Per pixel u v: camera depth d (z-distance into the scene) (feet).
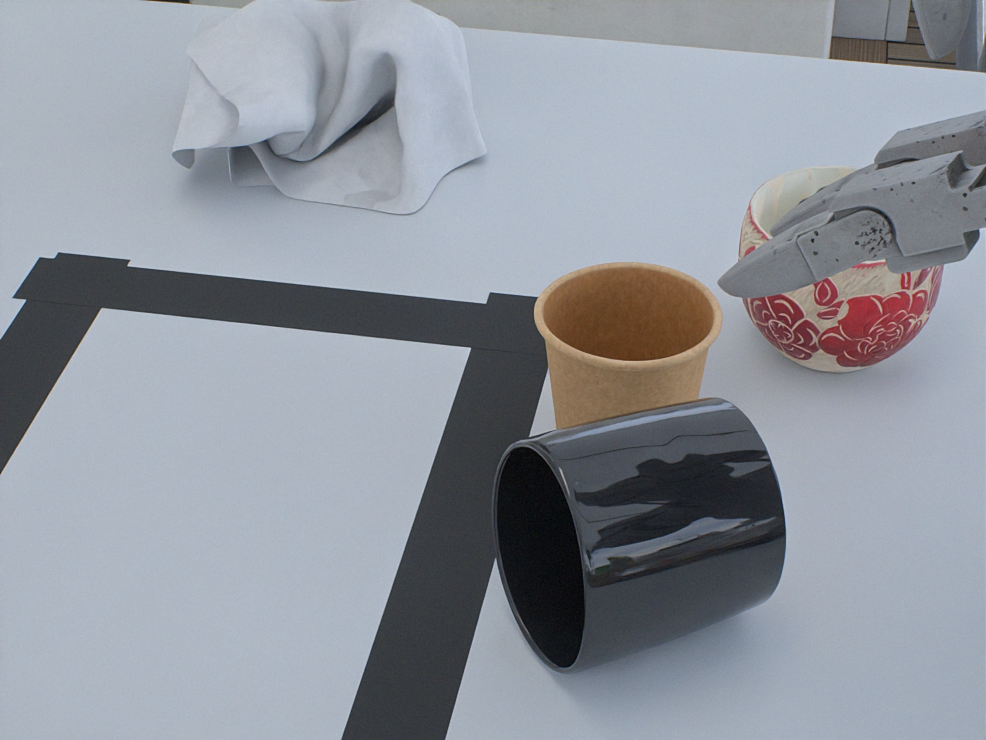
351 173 3.389
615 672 2.479
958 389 2.941
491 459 2.807
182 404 2.906
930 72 3.714
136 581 2.607
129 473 2.781
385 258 3.212
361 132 3.439
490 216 3.313
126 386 2.940
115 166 3.436
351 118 3.373
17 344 3.021
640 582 2.340
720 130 3.540
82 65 3.724
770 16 5.257
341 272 3.180
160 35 3.820
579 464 2.337
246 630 2.535
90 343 3.025
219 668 2.482
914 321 2.898
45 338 3.034
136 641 2.519
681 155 3.471
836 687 2.459
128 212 3.319
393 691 2.451
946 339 3.041
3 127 3.541
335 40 3.481
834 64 3.737
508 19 5.380
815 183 3.032
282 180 3.386
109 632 2.531
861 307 2.838
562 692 2.451
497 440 2.841
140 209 3.326
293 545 2.664
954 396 2.928
